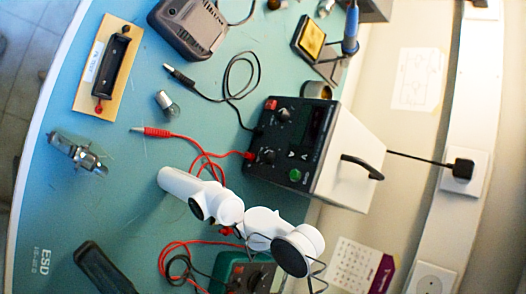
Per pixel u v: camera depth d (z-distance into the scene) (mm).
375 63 754
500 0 524
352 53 567
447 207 530
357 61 765
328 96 644
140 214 436
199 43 421
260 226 301
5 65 831
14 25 819
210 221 526
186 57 434
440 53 641
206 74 476
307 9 607
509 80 518
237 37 503
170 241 478
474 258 492
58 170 342
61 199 349
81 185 368
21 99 904
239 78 521
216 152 515
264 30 540
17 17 820
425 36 676
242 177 562
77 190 364
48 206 337
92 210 382
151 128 419
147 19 385
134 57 391
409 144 647
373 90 740
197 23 412
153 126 430
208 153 500
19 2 808
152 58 410
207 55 437
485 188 489
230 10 483
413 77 676
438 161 595
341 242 690
